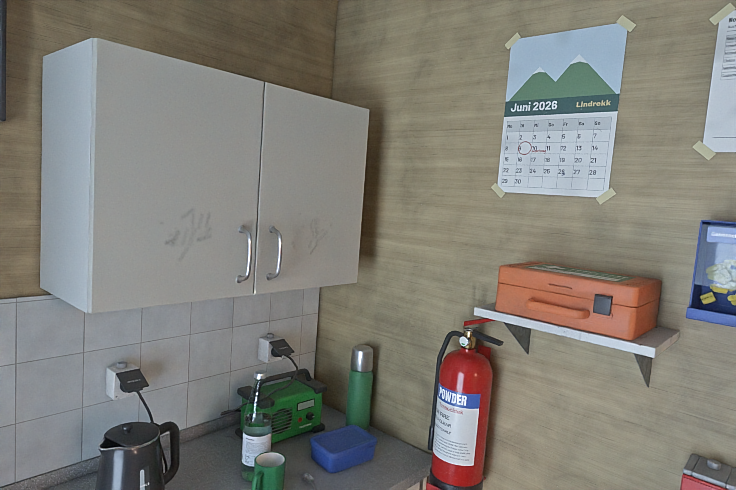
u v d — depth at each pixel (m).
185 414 1.577
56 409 1.299
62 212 1.126
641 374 1.214
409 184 1.659
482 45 1.473
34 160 1.208
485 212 1.479
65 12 1.219
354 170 1.561
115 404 1.410
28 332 1.231
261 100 1.280
